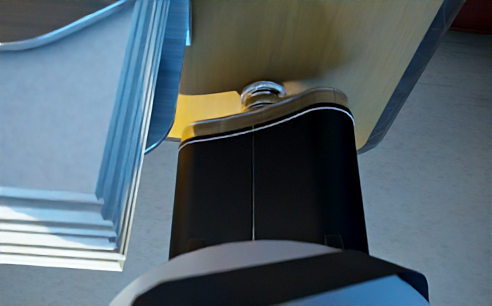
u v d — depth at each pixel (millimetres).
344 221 169
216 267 101
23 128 106
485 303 455
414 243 477
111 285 434
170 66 191
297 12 188
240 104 235
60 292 428
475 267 471
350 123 195
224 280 76
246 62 212
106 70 114
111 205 116
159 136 176
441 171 518
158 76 188
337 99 198
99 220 113
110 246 123
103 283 434
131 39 123
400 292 101
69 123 107
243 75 219
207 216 192
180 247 189
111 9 119
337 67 211
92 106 110
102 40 119
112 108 110
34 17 115
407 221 487
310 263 92
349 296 92
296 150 190
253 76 219
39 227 116
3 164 102
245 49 205
